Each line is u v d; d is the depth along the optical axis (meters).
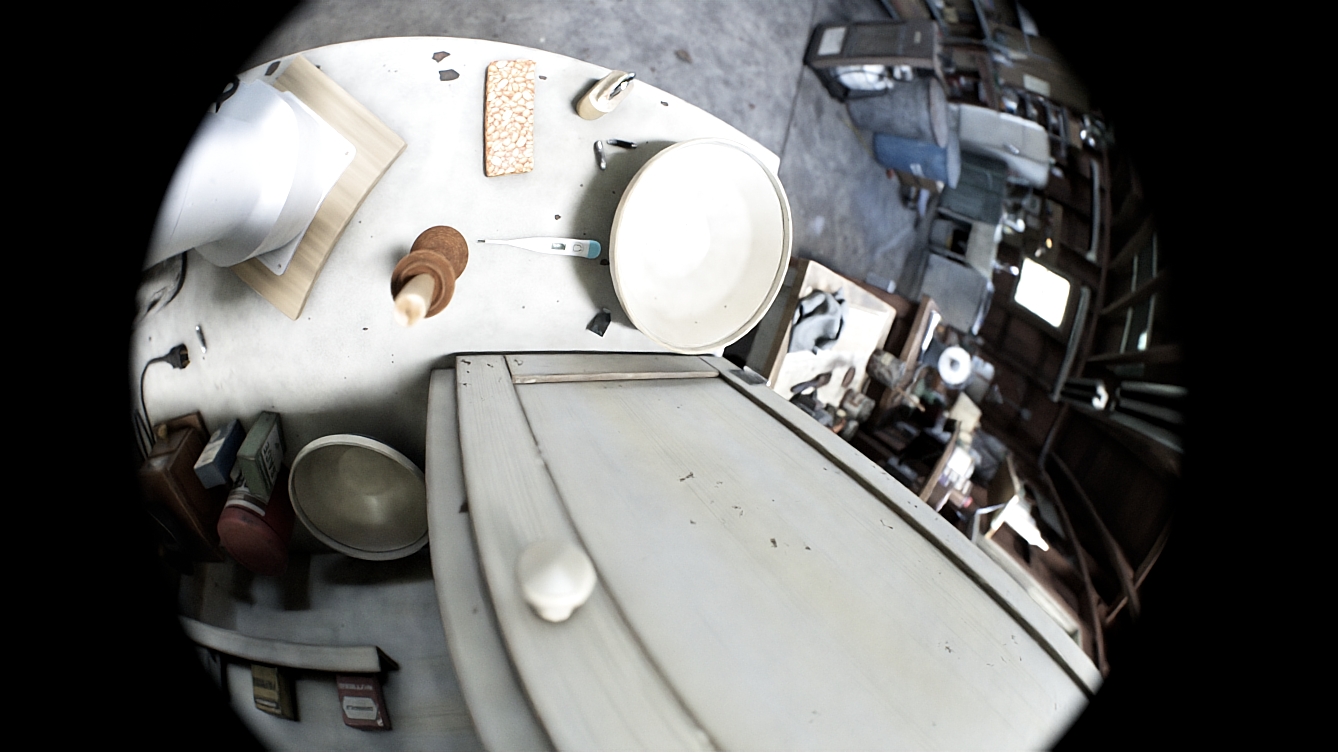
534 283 0.311
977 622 0.121
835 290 0.683
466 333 0.296
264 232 0.083
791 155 1.335
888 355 0.947
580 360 0.350
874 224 2.016
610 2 0.577
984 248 2.164
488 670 0.091
